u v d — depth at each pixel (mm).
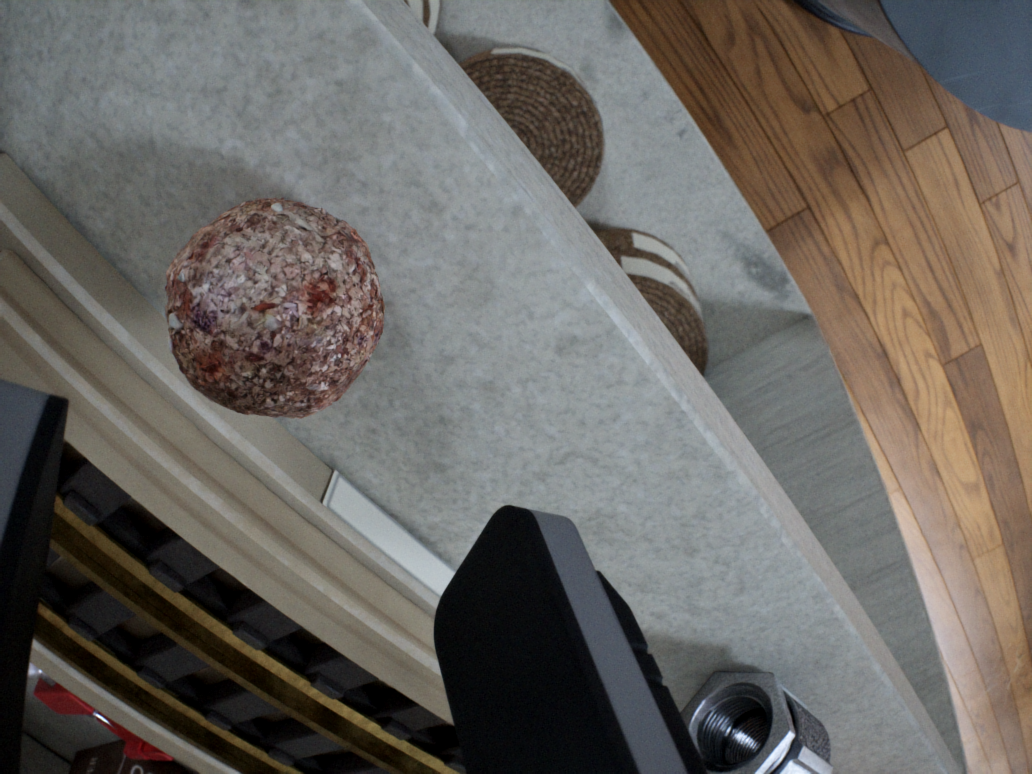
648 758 55
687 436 135
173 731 172
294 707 154
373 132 105
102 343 115
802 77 621
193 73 100
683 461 139
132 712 185
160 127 105
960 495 923
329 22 95
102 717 223
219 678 184
